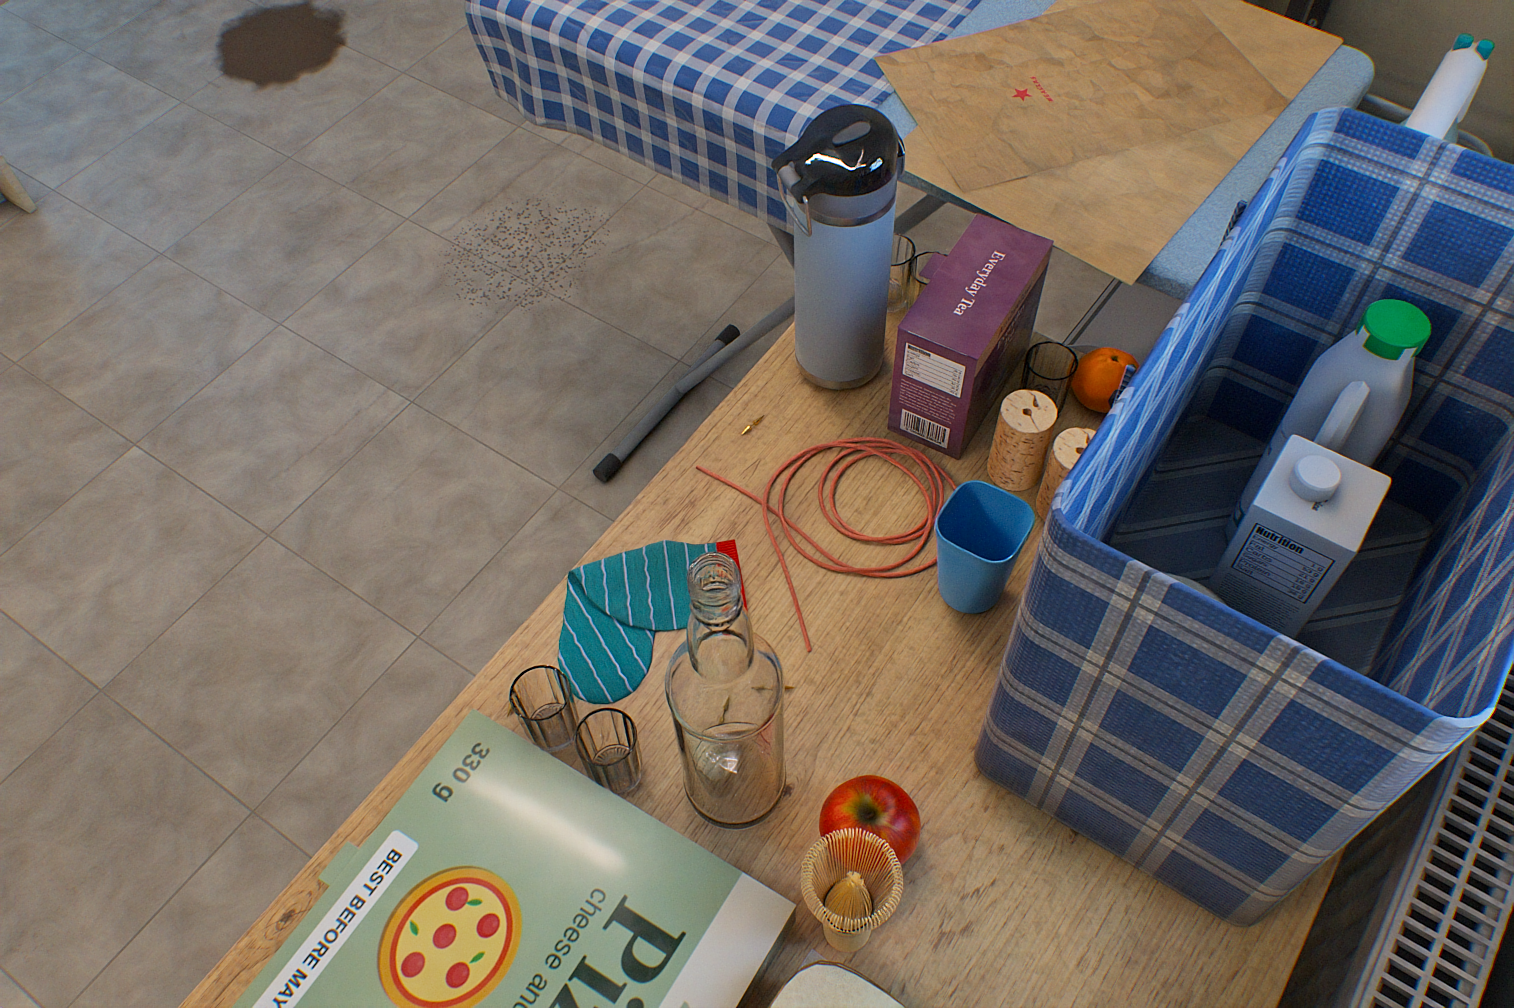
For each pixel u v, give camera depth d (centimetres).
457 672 179.0
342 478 199.6
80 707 177.3
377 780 169.7
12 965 156.7
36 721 176.2
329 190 239.8
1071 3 120.6
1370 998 79.9
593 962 78.0
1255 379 98.9
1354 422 84.2
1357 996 80.4
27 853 165.1
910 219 143.5
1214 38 116.6
